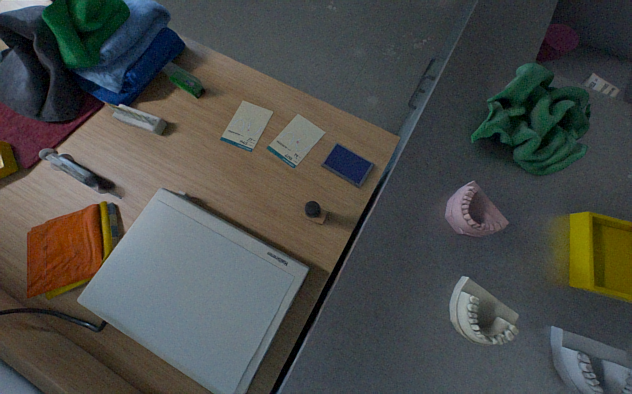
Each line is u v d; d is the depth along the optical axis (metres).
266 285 0.333
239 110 0.452
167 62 0.474
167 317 0.323
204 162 0.425
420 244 0.286
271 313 0.323
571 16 0.584
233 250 0.346
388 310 0.267
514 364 0.252
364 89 1.411
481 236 0.275
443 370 0.251
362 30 1.532
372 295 0.271
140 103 0.458
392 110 1.371
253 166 0.422
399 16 1.561
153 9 0.426
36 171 0.422
